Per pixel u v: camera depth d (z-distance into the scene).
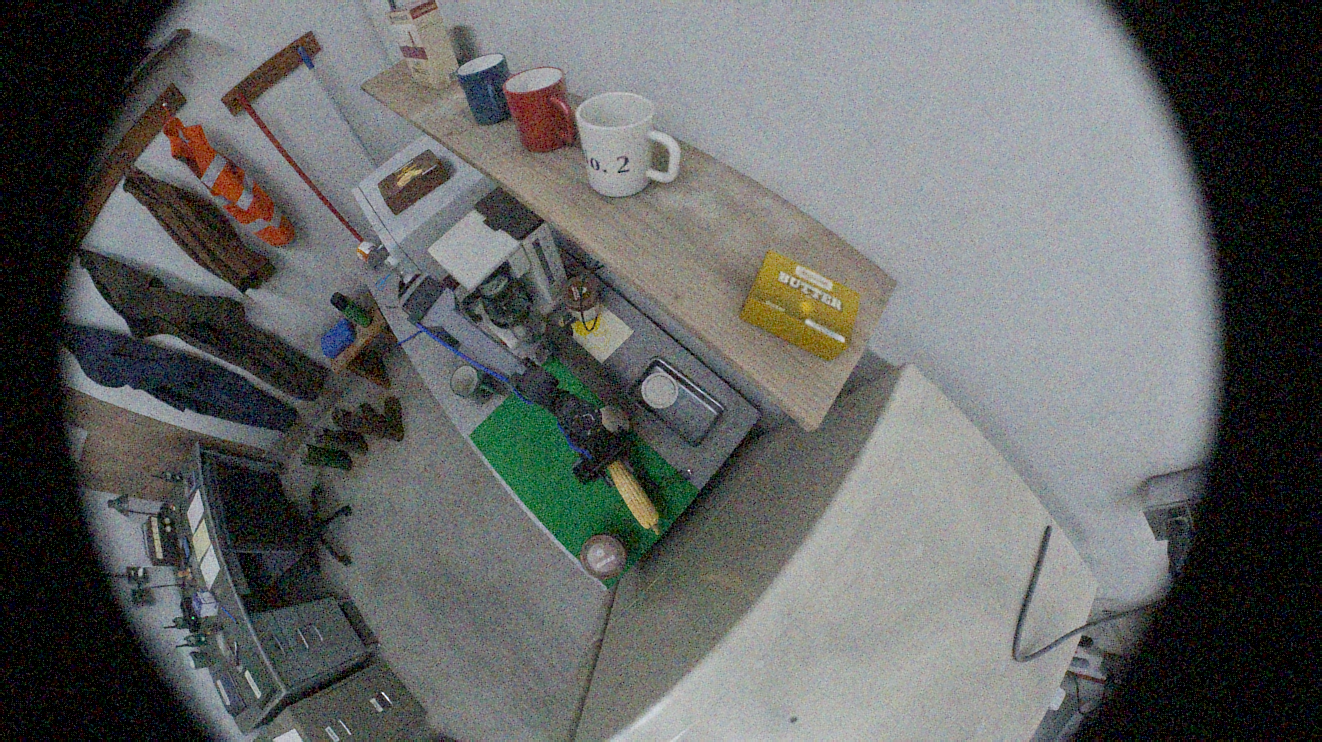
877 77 0.198
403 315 0.947
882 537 0.239
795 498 0.334
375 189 0.821
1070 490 0.237
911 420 0.280
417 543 1.448
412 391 1.784
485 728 1.042
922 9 0.129
